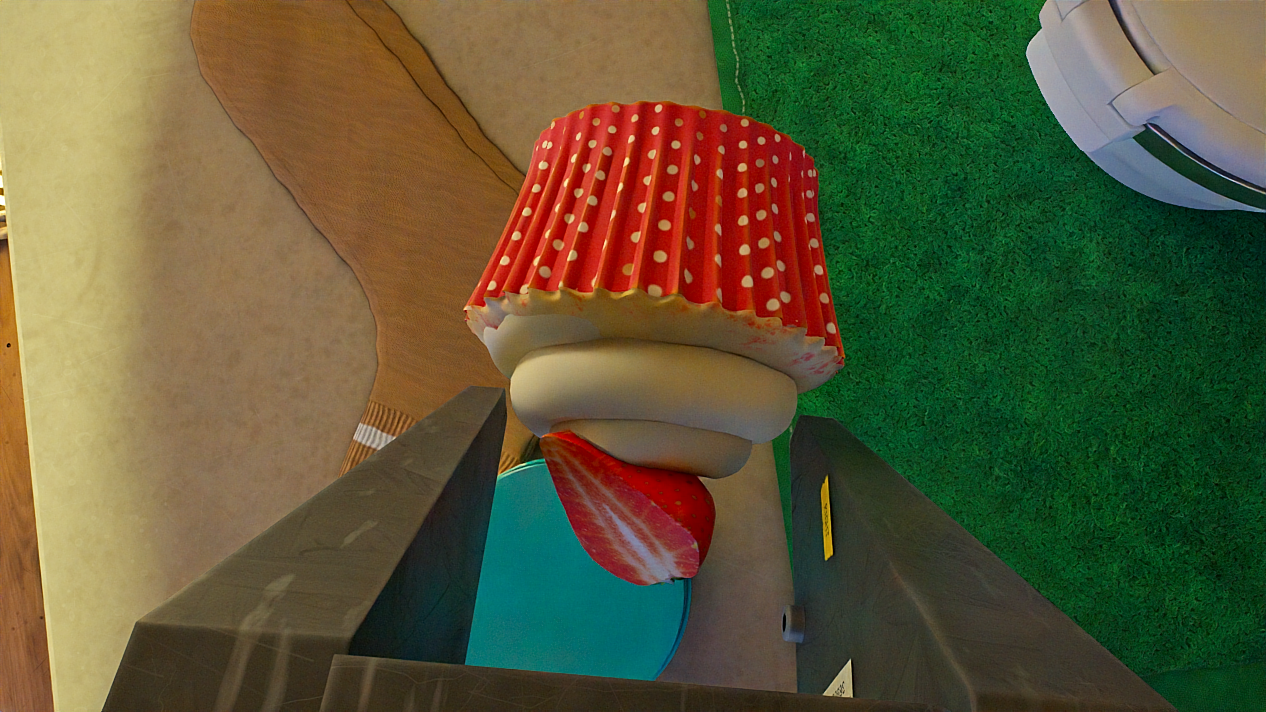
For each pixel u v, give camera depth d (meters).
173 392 0.358
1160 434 0.317
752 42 0.342
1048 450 0.320
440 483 0.124
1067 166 0.327
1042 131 0.329
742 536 0.332
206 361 0.358
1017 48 0.332
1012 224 0.327
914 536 0.122
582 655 0.288
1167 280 0.321
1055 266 0.325
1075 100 0.267
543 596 0.291
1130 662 0.312
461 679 0.078
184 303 0.361
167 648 0.083
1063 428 0.320
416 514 0.113
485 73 0.355
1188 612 0.312
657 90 0.348
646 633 0.287
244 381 0.356
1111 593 0.314
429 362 0.344
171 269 0.362
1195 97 0.233
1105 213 0.324
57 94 0.373
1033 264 0.325
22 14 0.377
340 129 0.355
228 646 0.083
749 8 0.343
